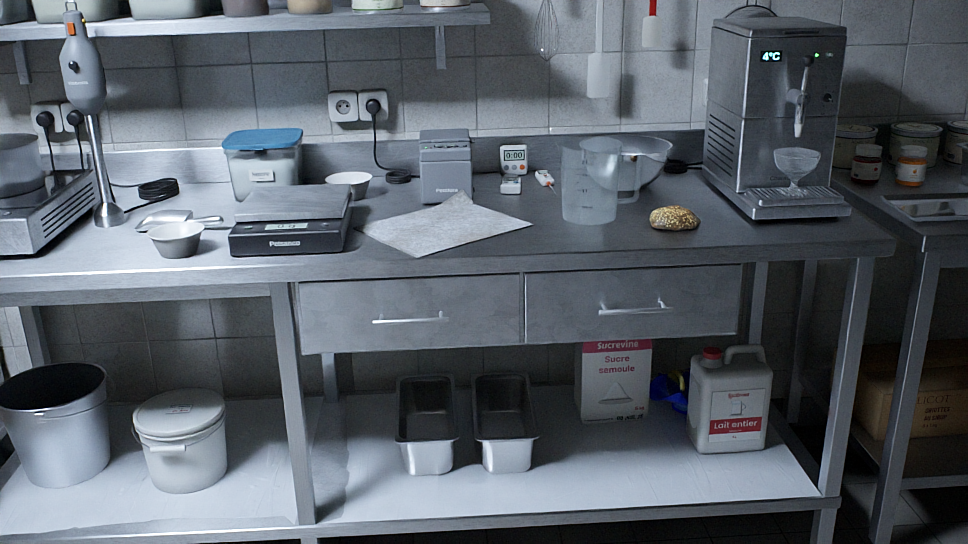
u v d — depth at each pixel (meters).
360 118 2.380
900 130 2.353
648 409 2.546
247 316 2.617
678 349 2.735
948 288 2.710
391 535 2.380
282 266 1.809
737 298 1.902
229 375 2.684
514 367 2.727
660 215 1.953
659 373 2.583
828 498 2.130
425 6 2.113
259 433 2.474
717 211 2.073
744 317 2.707
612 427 2.459
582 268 1.847
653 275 1.871
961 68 2.460
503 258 1.829
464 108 2.427
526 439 2.197
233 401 2.649
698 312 1.909
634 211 2.088
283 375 1.933
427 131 2.282
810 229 1.934
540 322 1.897
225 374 2.682
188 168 2.410
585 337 1.916
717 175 2.200
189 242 1.845
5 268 1.826
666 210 1.960
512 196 2.231
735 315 1.916
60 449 2.195
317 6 2.072
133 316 2.597
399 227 2.004
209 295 1.877
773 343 2.746
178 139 2.414
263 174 2.200
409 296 1.858
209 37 2.321
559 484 2.211
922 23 2.408
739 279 1.886
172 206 2.224
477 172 2.461
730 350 2.265
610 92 2.432
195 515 2.125
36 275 1.788
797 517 2.406
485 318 1.886
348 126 2.427
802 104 1.935
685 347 2.734
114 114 2.380
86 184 2.152
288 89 2.381
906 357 2.022
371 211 2.140
